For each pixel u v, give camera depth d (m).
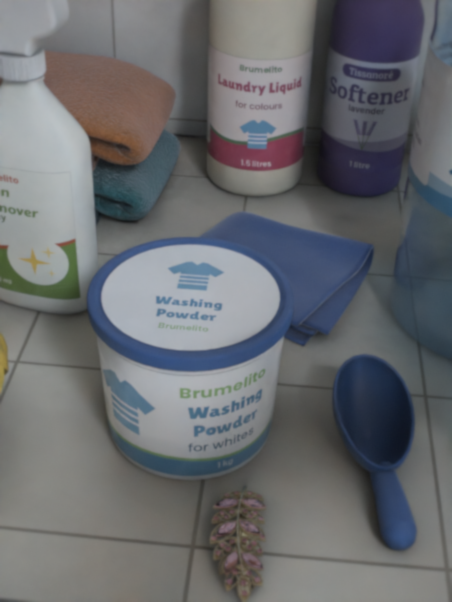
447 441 0.607
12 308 0.716
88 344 0.682
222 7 0.772
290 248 0.764
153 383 0.521
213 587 0.507
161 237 0.808
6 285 0.703
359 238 0.816
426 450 0.600
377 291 0.749
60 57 0.877
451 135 0.587
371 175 0.859
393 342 0.694
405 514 0.528
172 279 0.563
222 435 0.550
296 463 0.587
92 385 0.644
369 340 0.695
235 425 0.550
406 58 0.795
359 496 0.565
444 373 0.665
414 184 0.645
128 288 0.554
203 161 0.931
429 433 0.613
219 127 0.840
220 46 0.794
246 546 0.518
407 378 0.659
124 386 0.538
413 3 0.777
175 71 0.934
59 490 0.563
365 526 0.546
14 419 0.614
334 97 0.831
